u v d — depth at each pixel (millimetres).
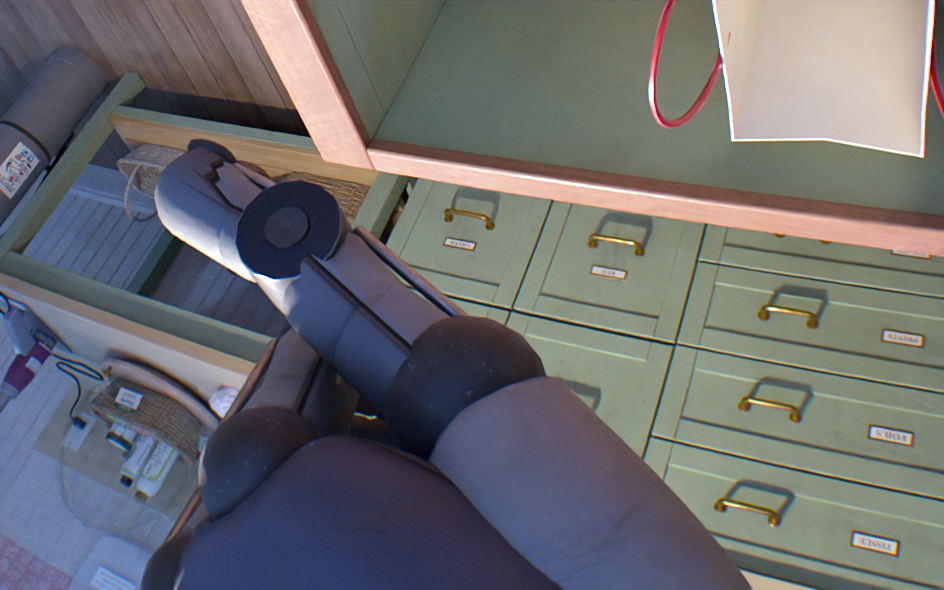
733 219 650
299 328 133
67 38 2980
